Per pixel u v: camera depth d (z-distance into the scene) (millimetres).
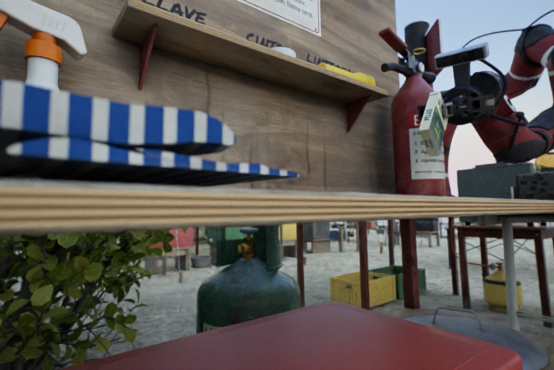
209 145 144
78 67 446
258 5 646
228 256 1121
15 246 1474
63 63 436
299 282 2545
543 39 1105
